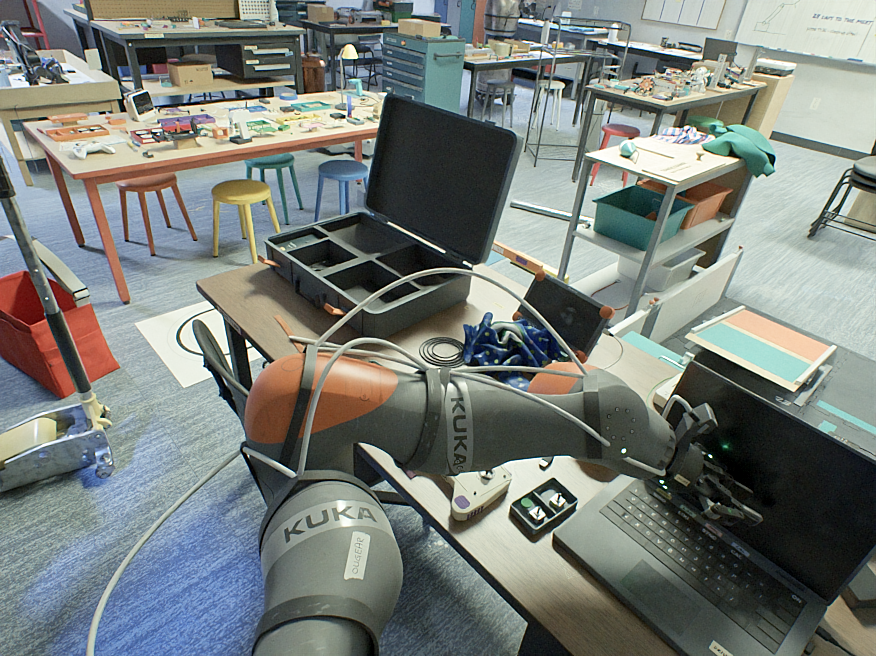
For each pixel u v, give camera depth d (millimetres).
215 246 2965
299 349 1186
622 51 6483
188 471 1798
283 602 452
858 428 2201
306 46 6345
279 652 416
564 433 667
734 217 2768
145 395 2075
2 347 2123
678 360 1698
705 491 754
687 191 2841
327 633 428
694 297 2644
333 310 1178
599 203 2409
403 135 1499
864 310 3038
